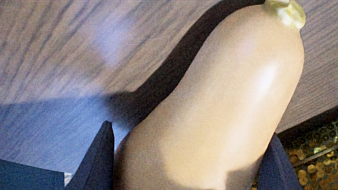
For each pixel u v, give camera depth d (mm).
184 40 92
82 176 82
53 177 1306
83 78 100
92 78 101
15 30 74
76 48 86
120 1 74
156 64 100
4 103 103
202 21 86
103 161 93
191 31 89
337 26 97
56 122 123
